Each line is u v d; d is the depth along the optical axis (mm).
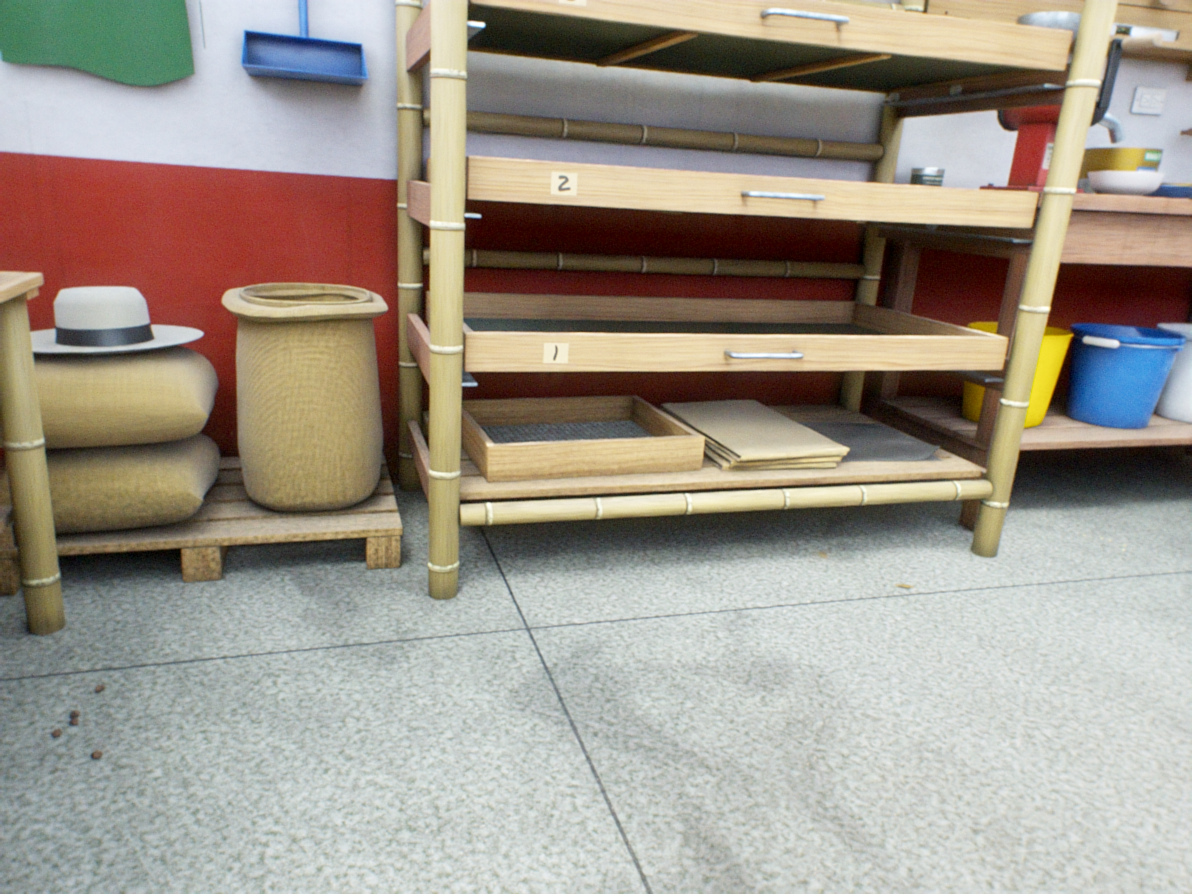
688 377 2589
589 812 1214
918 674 1623
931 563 2126
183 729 1339
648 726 1413
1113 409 2515
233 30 2012
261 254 2159
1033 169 2306
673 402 2599
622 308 2396
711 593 1891
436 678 1509
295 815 1177
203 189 2083
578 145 2305
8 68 1917
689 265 2431
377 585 1832
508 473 1858
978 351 2045
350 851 1121
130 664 1501
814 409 2669
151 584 1781
